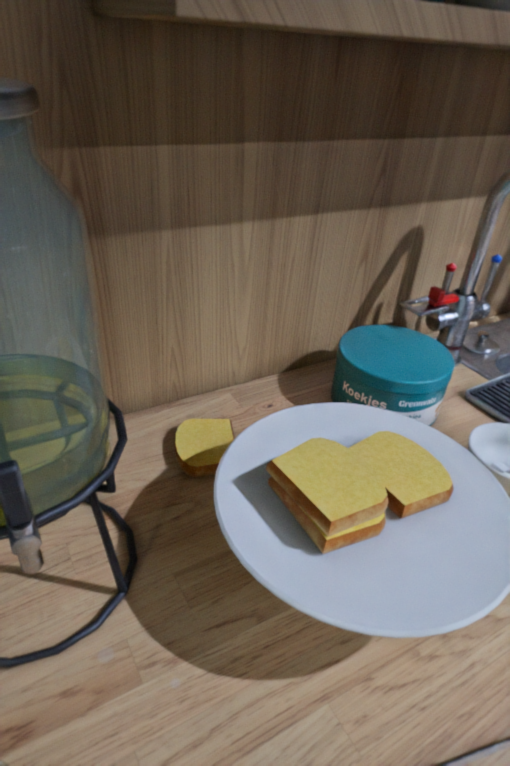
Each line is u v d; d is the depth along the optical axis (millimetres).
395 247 808
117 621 460
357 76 624
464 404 779
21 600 471
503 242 943
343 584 394
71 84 481
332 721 403
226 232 644
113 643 443
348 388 711
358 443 507
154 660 434
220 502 454
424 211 800
